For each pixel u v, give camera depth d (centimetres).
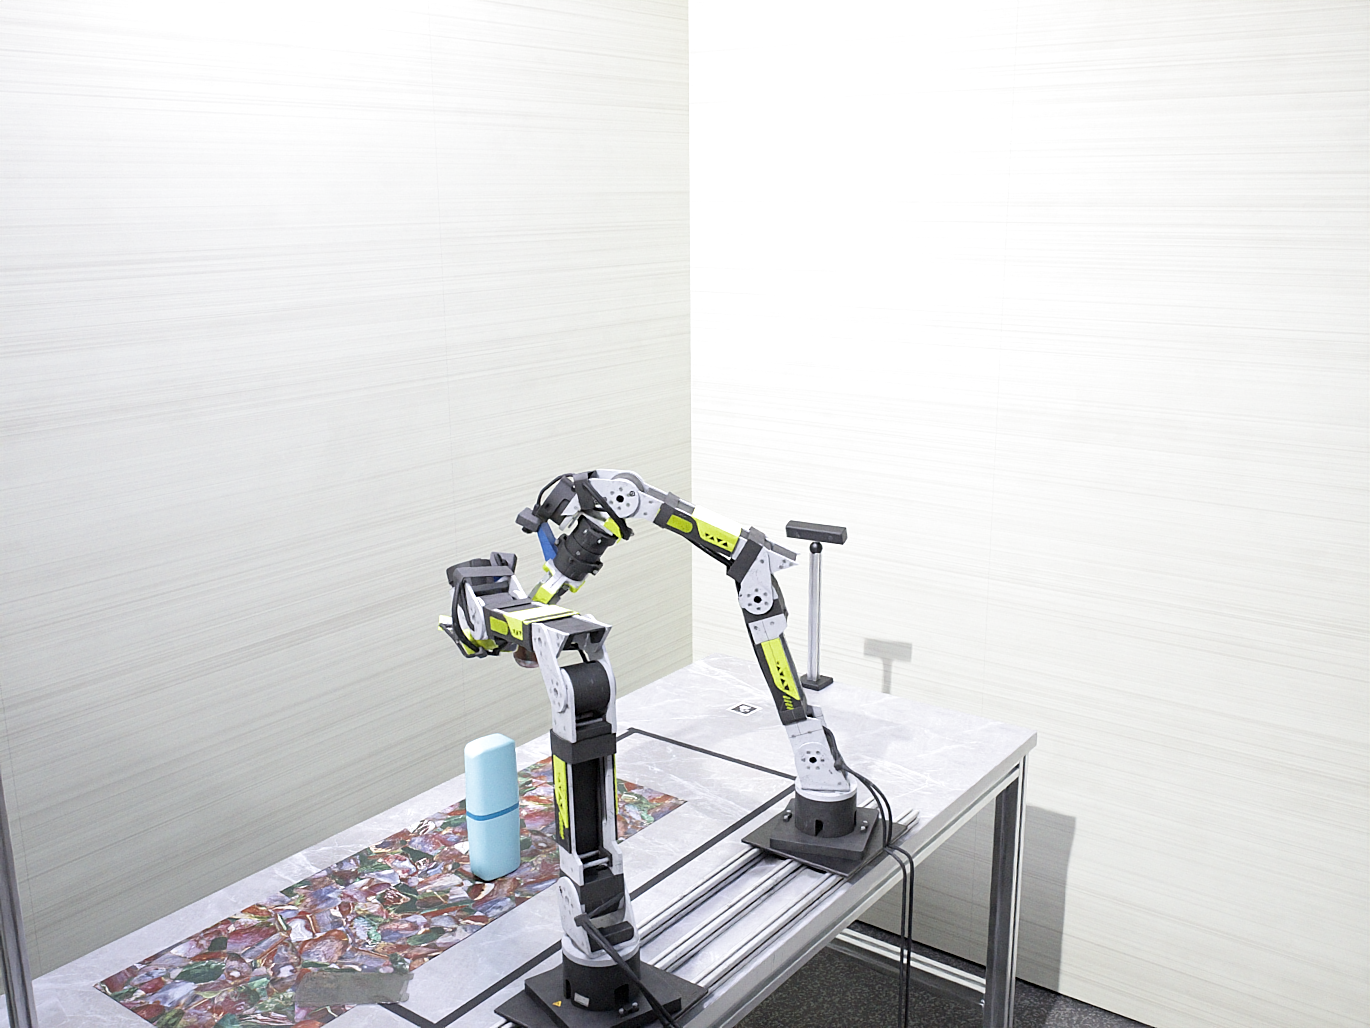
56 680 201.7
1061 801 285.7
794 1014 290.2
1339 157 229.0
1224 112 238.6
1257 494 248.5
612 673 154.1
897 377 288.8
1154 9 242.2
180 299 209.4
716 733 245.6
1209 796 265.8
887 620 302.8
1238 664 257.0
